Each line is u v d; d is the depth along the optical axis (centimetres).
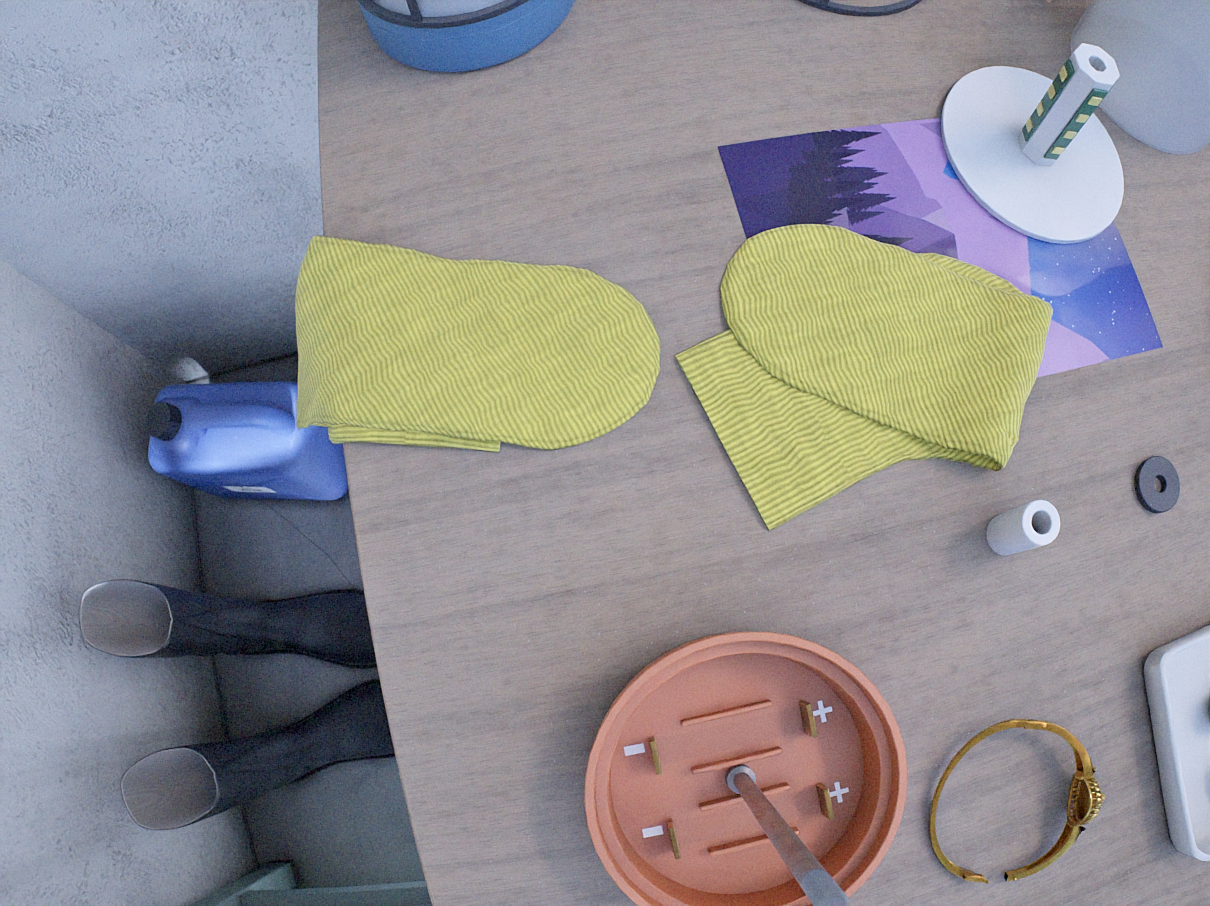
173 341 107.8
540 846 26.6
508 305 31.1
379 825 104.7
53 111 57.8
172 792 80.1
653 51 34.6
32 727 65.9
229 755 79.0
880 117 33.5
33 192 66.8
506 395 29.9
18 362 76.9
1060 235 31.4
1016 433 28.4
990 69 33.7
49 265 79.6
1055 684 27.3
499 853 26.6
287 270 98.4
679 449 30.0
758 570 28.9
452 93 34.3
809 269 31.1
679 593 28.8
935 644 28.0
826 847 25.9
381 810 105.2
